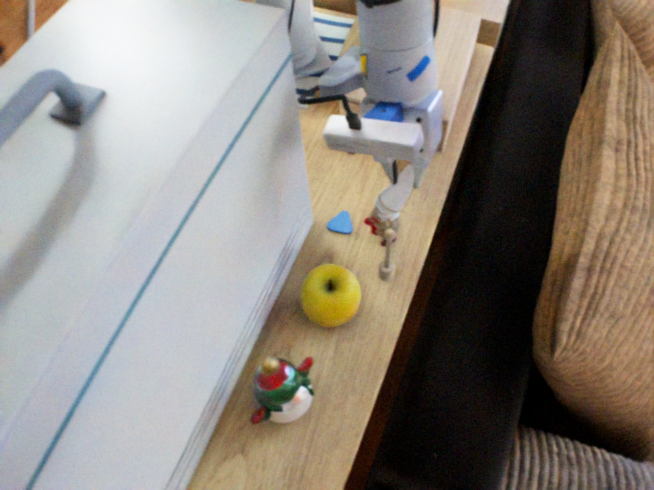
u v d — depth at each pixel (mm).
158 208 331
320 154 777
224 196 421
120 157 338
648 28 831
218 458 561
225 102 372
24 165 338
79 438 317
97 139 348
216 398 546
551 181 759
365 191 740
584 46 951
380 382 603
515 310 656
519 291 669
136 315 344
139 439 401
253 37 397
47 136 351
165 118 355
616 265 580
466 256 708
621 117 688
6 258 301
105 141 346
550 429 851
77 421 310
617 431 721
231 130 395
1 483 254
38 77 318
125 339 339
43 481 290
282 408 535
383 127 453
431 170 757
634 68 726
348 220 710
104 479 363
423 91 477
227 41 396
